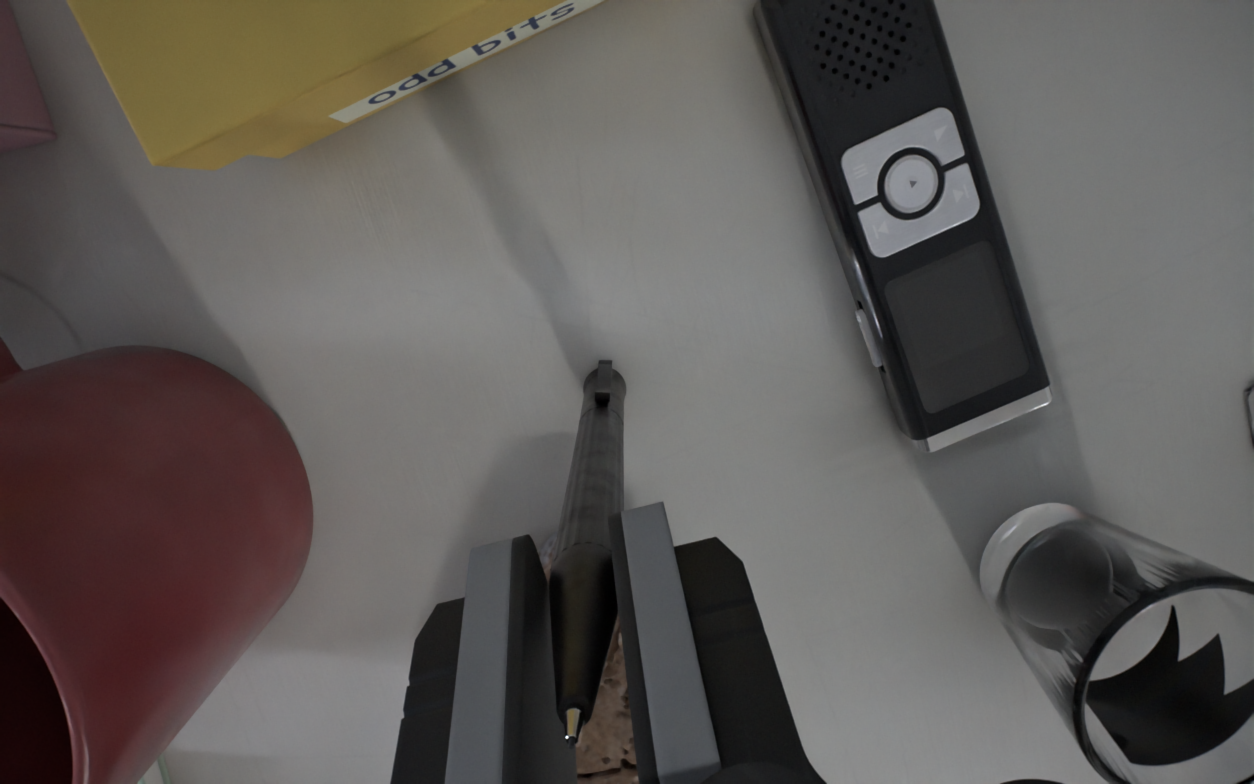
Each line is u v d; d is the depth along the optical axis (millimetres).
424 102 195
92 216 200
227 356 208
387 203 200
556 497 217
